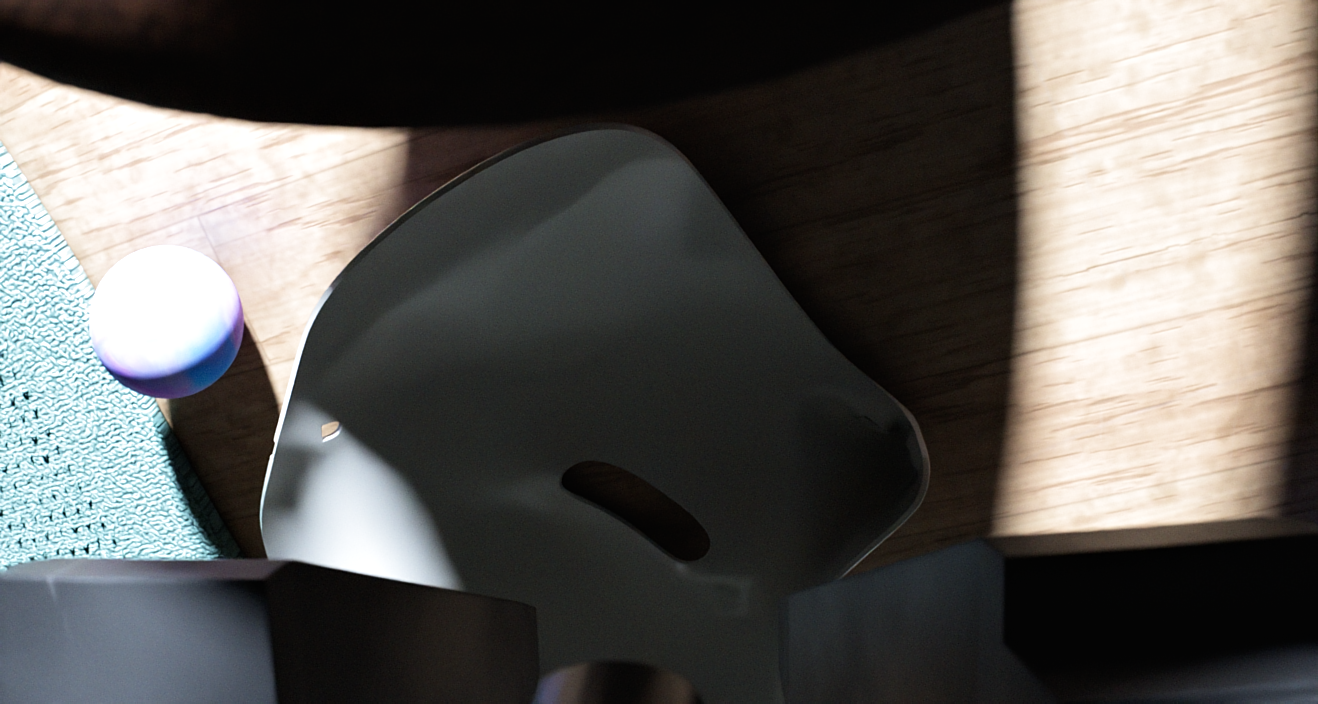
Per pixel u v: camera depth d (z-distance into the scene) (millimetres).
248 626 75
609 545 261
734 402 231
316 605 83
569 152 189
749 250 207
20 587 79
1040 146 193
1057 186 196
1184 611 62
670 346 232
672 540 258
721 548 233
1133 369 208
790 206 213
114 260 262
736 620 245
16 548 319
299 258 248
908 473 227
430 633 105
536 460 249
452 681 110
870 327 220
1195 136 184
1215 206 188
